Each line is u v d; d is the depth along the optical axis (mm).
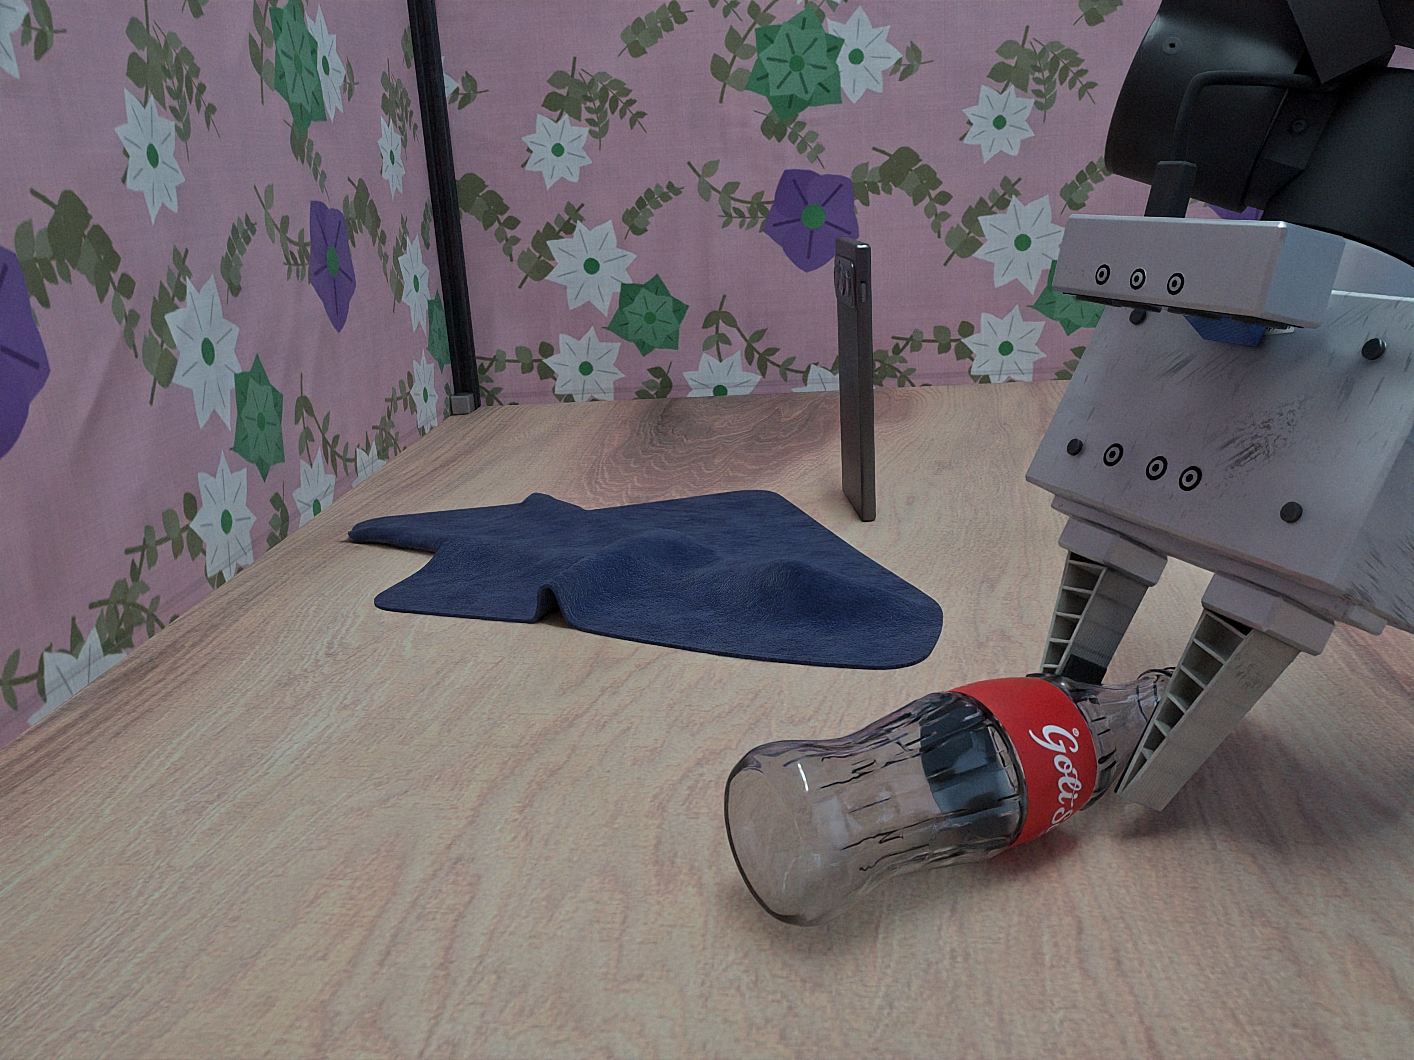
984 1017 314
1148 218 369
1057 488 433
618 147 1116
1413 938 335
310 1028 325
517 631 599
